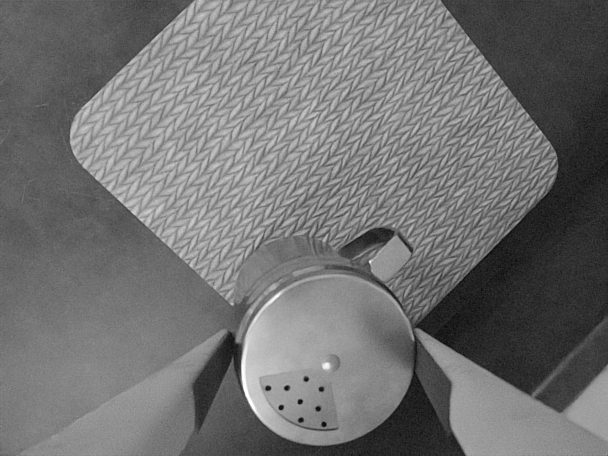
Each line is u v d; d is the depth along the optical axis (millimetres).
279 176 251
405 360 173
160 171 241
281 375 166
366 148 257
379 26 250
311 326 165
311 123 251
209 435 268
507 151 272
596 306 207
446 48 258
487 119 267
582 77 278
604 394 196
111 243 245
